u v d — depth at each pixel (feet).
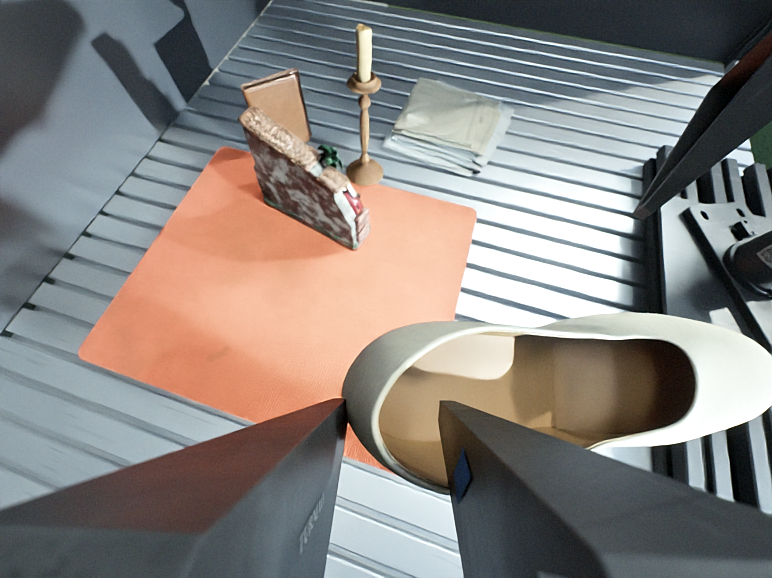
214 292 1.331
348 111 1.789
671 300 1.158
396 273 1.365
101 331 1.264
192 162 1.636
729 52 1.902
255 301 1.314
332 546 1.022
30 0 1.087
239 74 1.940
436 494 1.079
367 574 0.963
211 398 1.160
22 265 1.277
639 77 1.899
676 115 1.767
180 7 1.612
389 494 1.046
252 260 1.392
